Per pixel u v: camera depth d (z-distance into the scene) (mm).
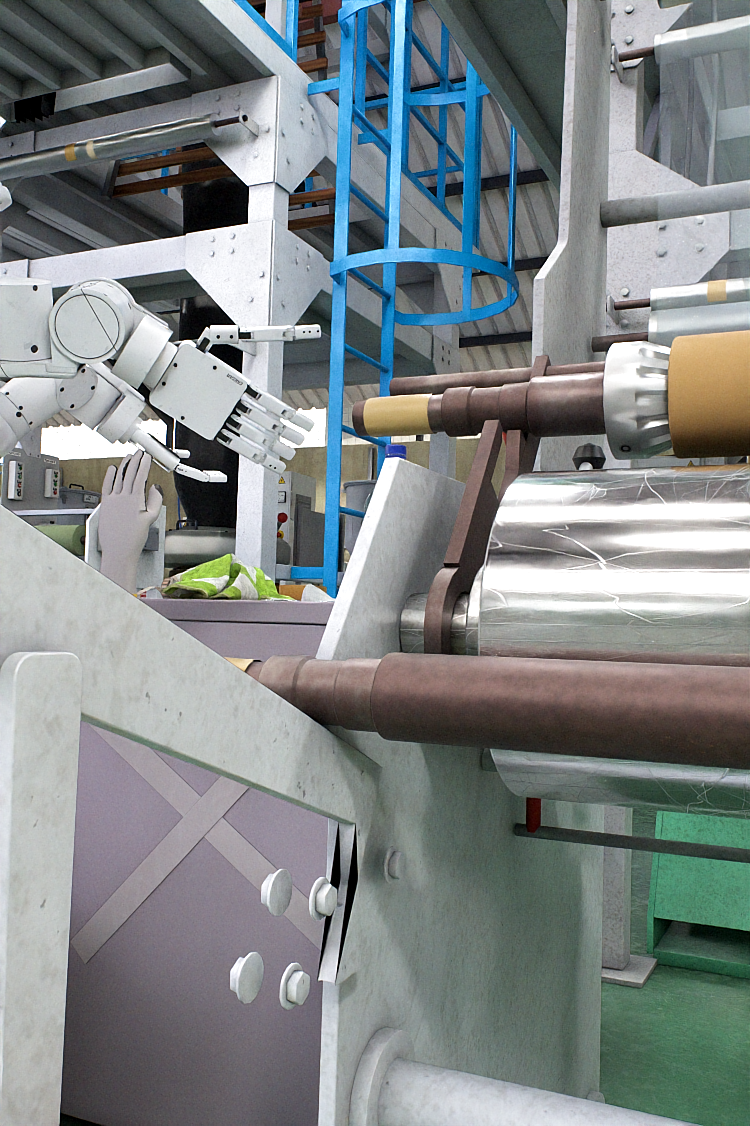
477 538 754
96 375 1598
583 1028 1216
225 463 4193
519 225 9423
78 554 2979
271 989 1351
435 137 4789
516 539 619
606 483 635
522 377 925
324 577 3466
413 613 722
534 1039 1033
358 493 5759
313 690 592
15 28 3393
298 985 555
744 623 548
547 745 535
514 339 10700
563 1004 1134
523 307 10402
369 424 903
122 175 4325
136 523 1614
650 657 567
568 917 1152
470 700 545
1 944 362
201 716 487
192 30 3373
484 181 9008
